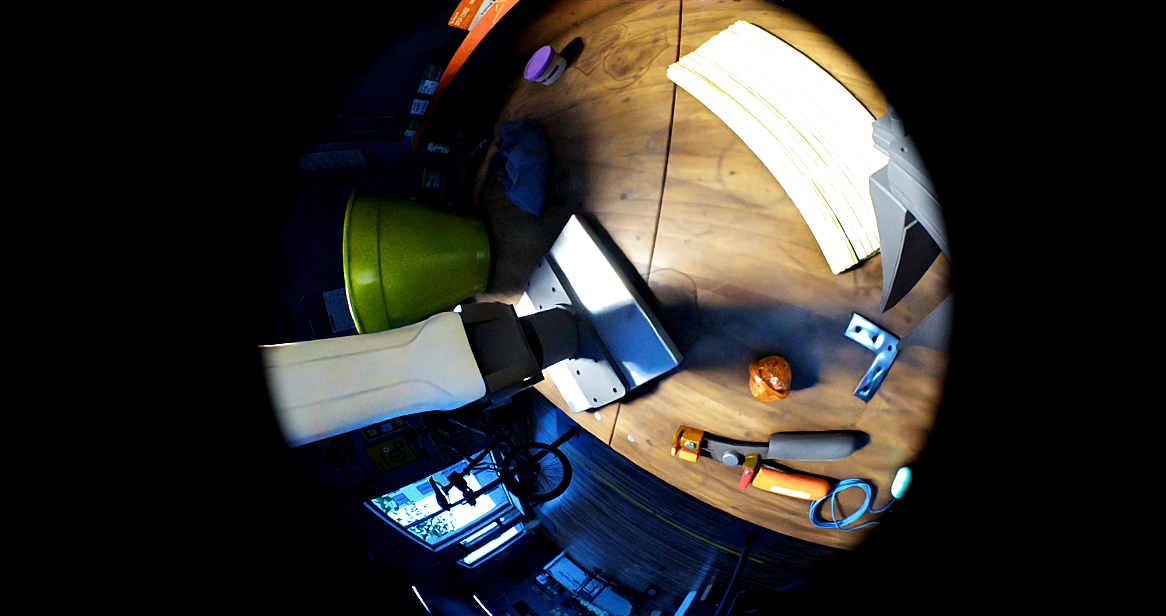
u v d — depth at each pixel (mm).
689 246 188
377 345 81
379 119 339
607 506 1958
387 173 1027
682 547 1379
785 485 132
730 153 145
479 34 129
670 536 1452
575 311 251
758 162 133
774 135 111
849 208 91
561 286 260
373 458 1271
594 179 236
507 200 359
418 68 204
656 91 164
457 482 944
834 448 103
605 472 1809
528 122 267
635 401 258
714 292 182
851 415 107
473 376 126
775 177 128
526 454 3034
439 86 228
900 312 75
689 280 194
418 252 276
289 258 511
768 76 92
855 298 104
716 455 192
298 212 490
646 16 129
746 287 163
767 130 112
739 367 176
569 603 3244
